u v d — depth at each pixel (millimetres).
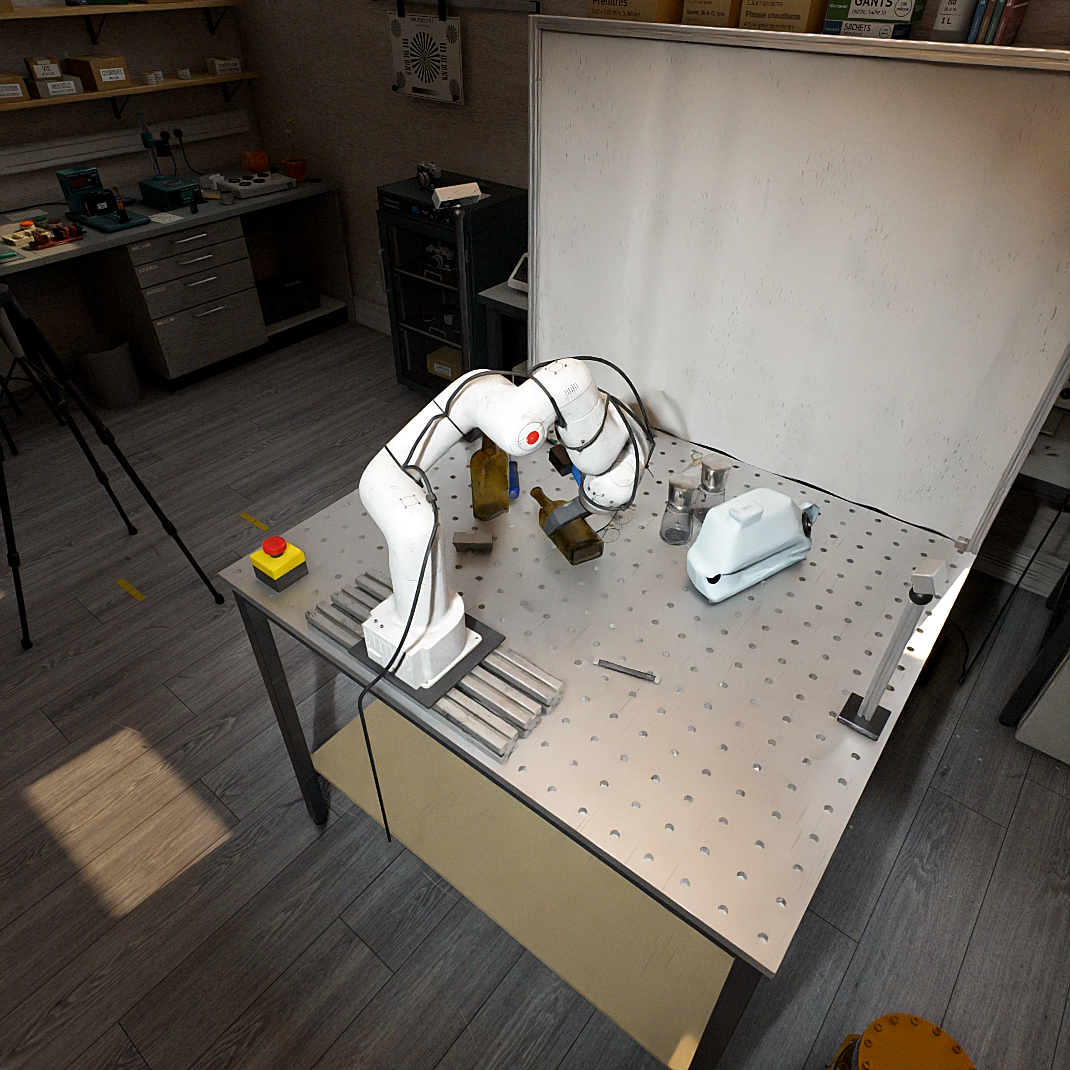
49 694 2235
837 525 1487
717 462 1416
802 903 910
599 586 1347
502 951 1676
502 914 1516
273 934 1704
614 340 1719
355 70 3474
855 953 1676
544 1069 1504
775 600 1320
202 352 3651
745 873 938
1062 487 1708
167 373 3577
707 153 1381
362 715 1111
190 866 1826
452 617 1116
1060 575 2503
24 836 1887
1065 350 1164
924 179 1193
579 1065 1510
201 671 2304
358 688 2254
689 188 1433
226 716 2173
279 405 3594
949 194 1180
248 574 1369
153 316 3395
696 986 1415
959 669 2319
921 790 1993
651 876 934
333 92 3635
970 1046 1540
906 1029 1282
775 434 1578
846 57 1174
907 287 1285
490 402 1011
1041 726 2015
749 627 1268
